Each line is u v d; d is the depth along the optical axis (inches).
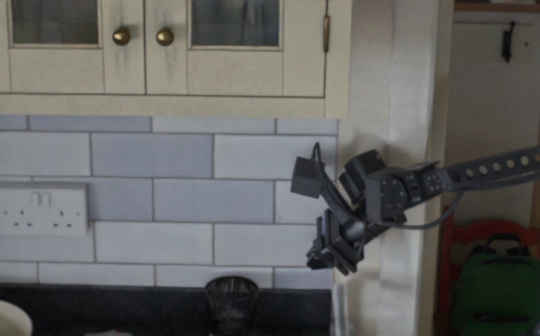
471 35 135.22
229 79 73.76
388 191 83.44
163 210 91.12
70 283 93.36
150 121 88.65
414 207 90.70
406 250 91.86
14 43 73.18
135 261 92.66
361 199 86.59
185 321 93.85
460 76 137.72
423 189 82.36
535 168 75.97
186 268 92.83
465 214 143.93
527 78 137.76
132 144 89.19
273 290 93.12
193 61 73.35
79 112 74.54
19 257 92.57
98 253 92.44
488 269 132.92
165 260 92.61
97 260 92.68
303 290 93.18
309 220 91.35
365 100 88.21
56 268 92.90
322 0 71.95
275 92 74.05
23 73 73.64
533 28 135.62
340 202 86.24
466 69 137.41
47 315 93.73
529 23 135.26
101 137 88.99
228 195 90.63
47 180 90.28
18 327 88.65
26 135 88.97
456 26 134.85
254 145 89.19
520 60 136.24
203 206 90.97
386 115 88.62
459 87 138.20
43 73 73.64
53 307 93.47
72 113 74.57
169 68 73.51
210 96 74.19
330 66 73.44
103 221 91.57
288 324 93.91
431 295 101.30
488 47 135.71
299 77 73.69
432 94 87.99
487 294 133.71
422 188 82.33
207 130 88.77
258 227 91.57
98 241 92.07
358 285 93.65
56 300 93.24
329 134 88.91
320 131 88.78
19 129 88.79
